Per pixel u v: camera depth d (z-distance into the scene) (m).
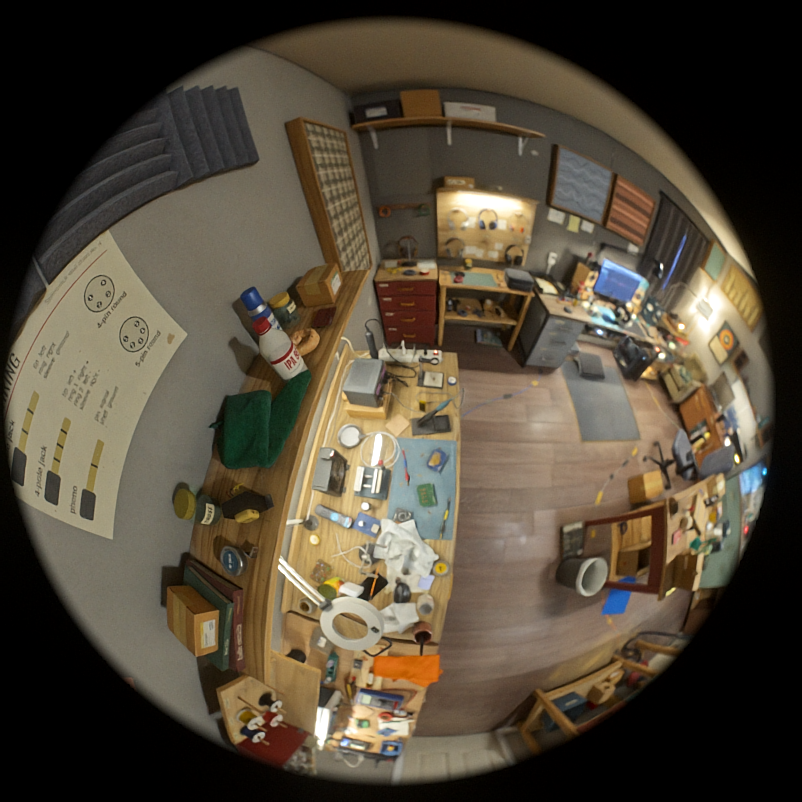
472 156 0.841
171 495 0.264
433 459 0.823
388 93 0.425
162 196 0.121
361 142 0.839
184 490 0.257
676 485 0.846
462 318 1.872
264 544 0.286
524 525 1.244
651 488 0.861
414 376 1.053
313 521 0.746
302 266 0.685
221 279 0.363
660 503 0.717
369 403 0.869
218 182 0.226
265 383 0.475
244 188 0.308
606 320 1.219
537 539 1.162
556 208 0.978
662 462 0.996
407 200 1.284
